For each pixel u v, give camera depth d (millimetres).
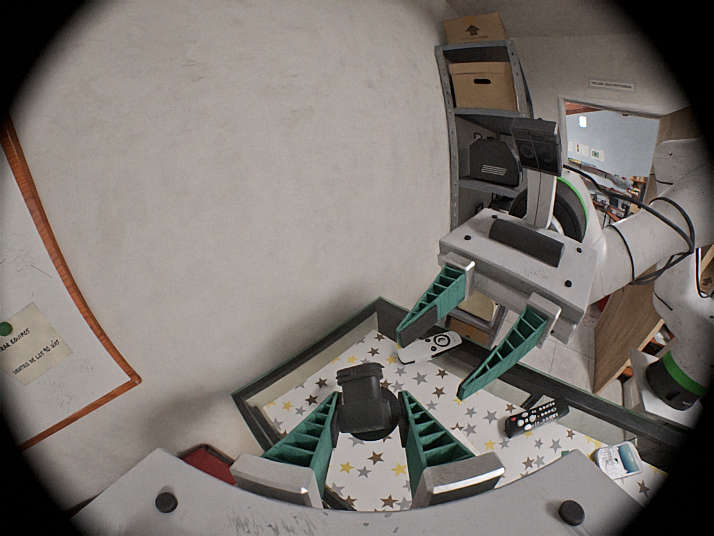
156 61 137
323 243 557
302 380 654
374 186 615
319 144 457
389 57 474
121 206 213
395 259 792
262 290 478
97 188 162
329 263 590
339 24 324
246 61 260
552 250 114
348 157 523
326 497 248
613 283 145
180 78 192
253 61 269
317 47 334
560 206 136
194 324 378
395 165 648
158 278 304
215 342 422
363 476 269
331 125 457
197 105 247
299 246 512
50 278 106
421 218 836
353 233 616
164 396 333
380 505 209
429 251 960
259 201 413
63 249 128
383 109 541
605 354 750
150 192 251
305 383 476
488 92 570
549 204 125
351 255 637
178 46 148
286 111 374
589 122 2010
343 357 537
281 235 472
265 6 193
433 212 891
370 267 710
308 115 410
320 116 430
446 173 889
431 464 55
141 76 134
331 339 613
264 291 482
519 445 232
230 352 455
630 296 608
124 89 123
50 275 106
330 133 464
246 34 219
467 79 597
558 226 139
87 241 169
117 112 136
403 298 919
